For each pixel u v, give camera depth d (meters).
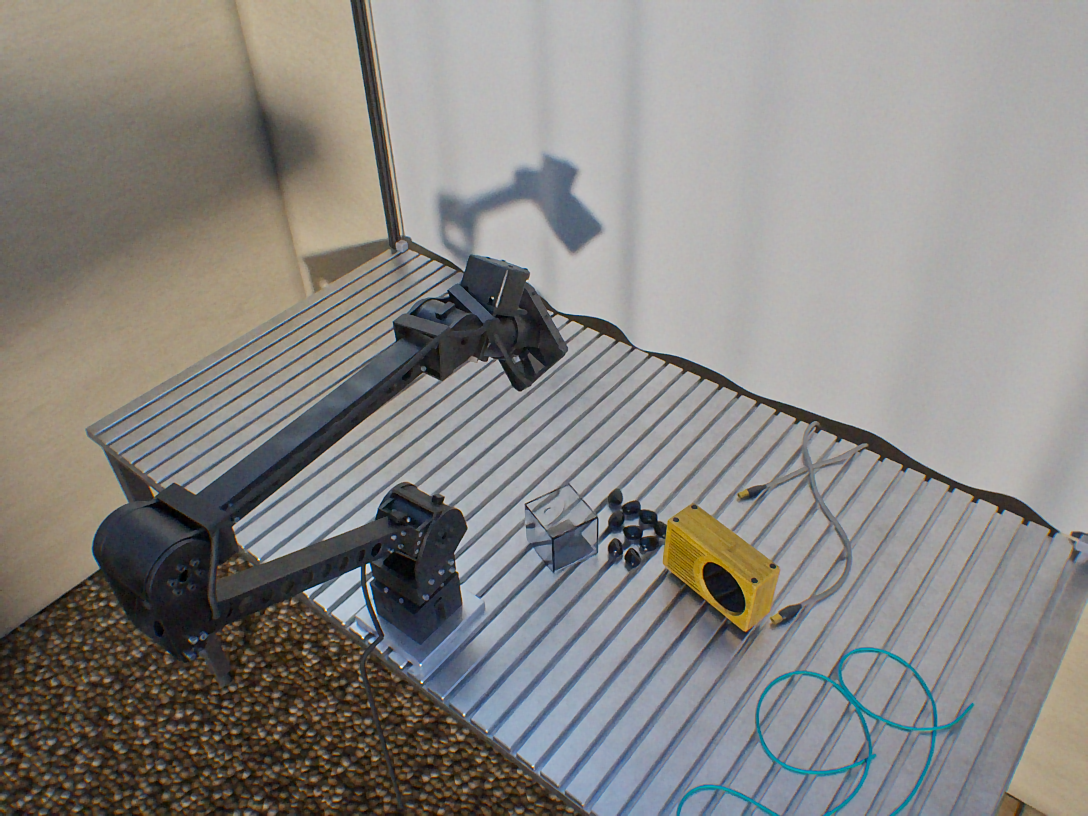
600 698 1.143
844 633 1.206
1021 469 1.346
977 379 1.293
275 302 2.430
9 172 1.762
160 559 0.764
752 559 1.171
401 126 1.807
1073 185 1.073
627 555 1.294
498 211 1.744
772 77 1.252
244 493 0.848
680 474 1.436
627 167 1.498
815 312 1.419
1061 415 1.257
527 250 1.770
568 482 1.445
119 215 1.978
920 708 1.121
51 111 1.779
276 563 0.961
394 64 1.723
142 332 2.140
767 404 1.658
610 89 1.447
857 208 1.278
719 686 1.165
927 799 1.036
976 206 1.171
